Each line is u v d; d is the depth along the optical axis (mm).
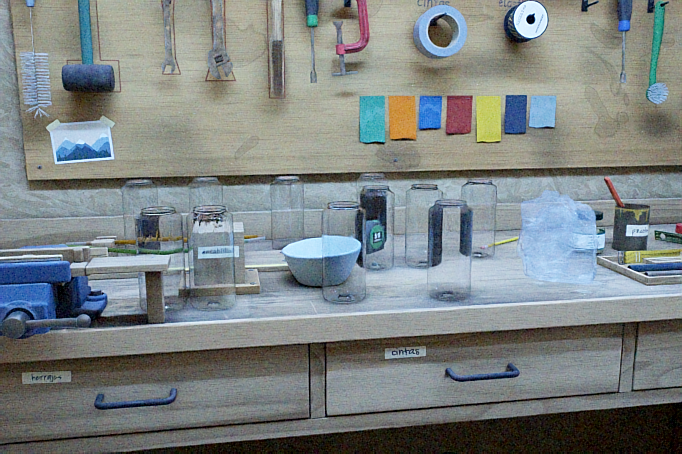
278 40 1479
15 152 1497
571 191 1745
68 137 1491
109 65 1424
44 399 1001
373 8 1553
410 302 1106
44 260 908
